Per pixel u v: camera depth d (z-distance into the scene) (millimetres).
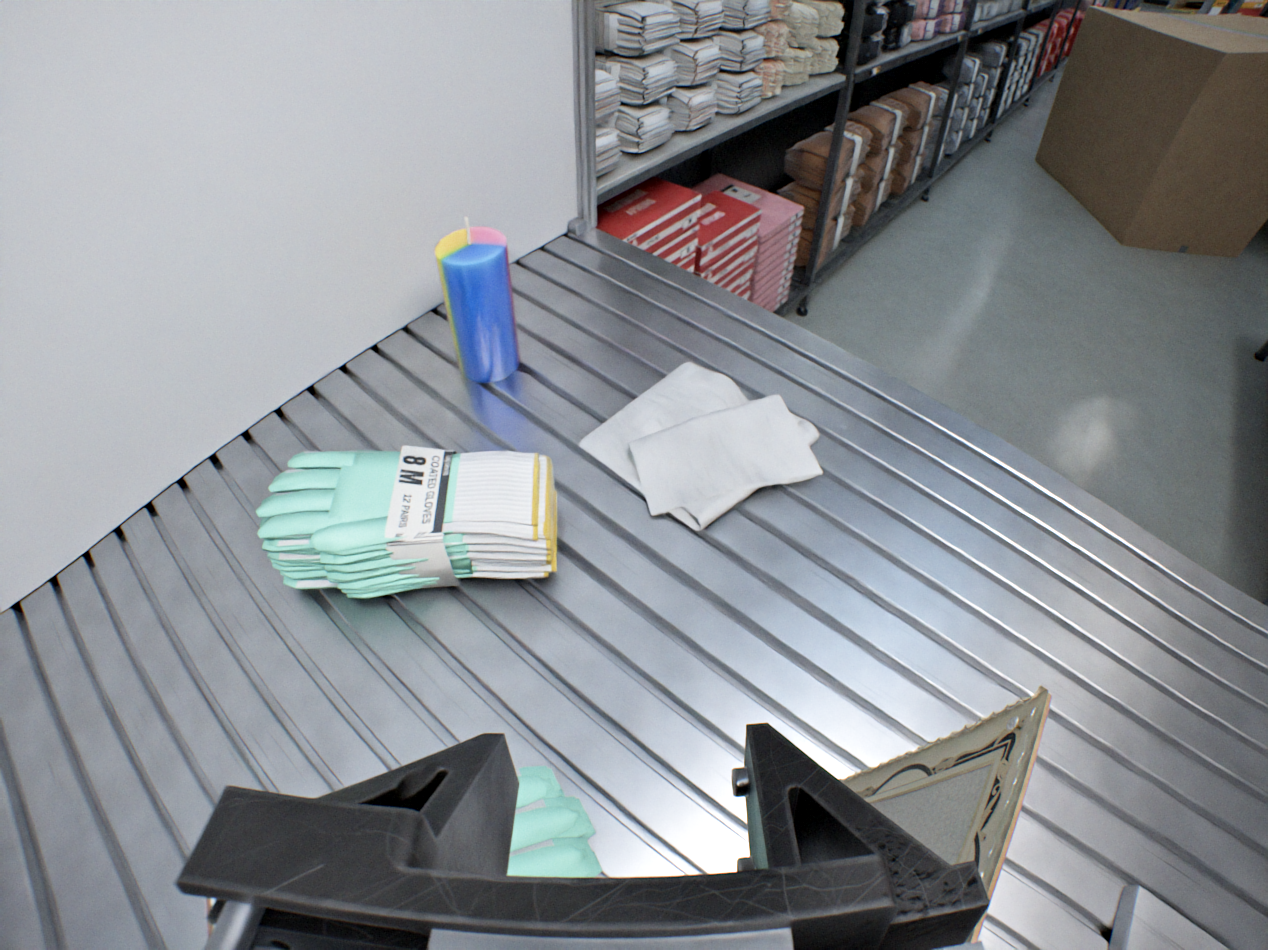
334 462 534
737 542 588
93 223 427
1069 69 2844
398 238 703
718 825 429
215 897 64
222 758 437
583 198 890
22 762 414
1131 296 2416
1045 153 3203
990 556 576
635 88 1048
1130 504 1676
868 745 466
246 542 573
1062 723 474
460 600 558
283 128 524
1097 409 1937
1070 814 413
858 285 2315
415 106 623
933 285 2342
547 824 361
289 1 455
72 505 520
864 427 681
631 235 1226
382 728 468
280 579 549
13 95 351
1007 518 605
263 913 69
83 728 435
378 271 706
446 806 89
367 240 672
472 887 66
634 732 475
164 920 353
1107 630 519
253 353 628
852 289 2296
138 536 569
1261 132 2270
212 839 69
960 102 2615
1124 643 509
